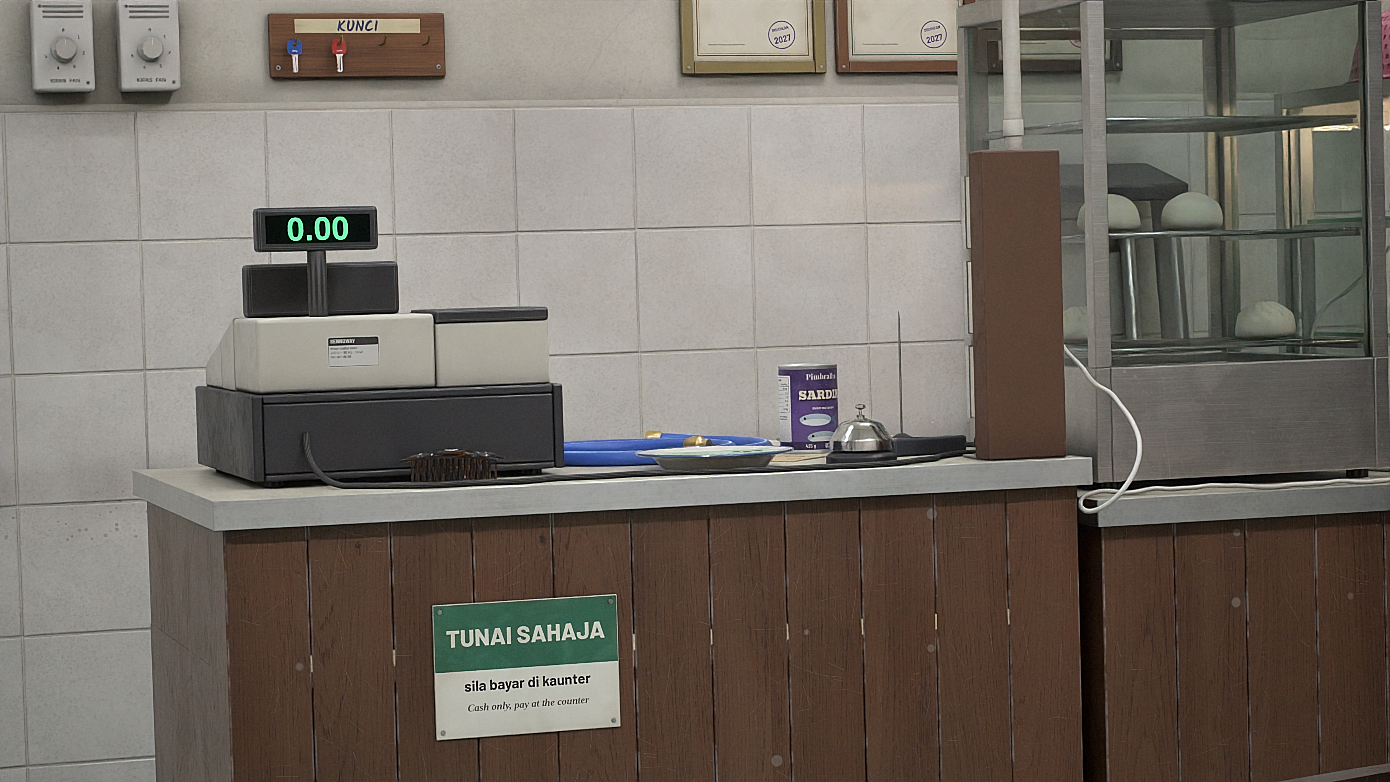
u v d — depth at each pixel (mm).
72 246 4673
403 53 4816
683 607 3416
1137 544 3588
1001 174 3536
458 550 3333
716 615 3428
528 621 3357
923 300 5112
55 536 4678
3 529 4654
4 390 4648
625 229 4948
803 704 3464
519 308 3508
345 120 4799
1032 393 3557
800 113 5034
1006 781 3545
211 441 3679
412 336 3469
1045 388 3562
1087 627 3620
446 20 4850
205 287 4738
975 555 3524
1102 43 3654
